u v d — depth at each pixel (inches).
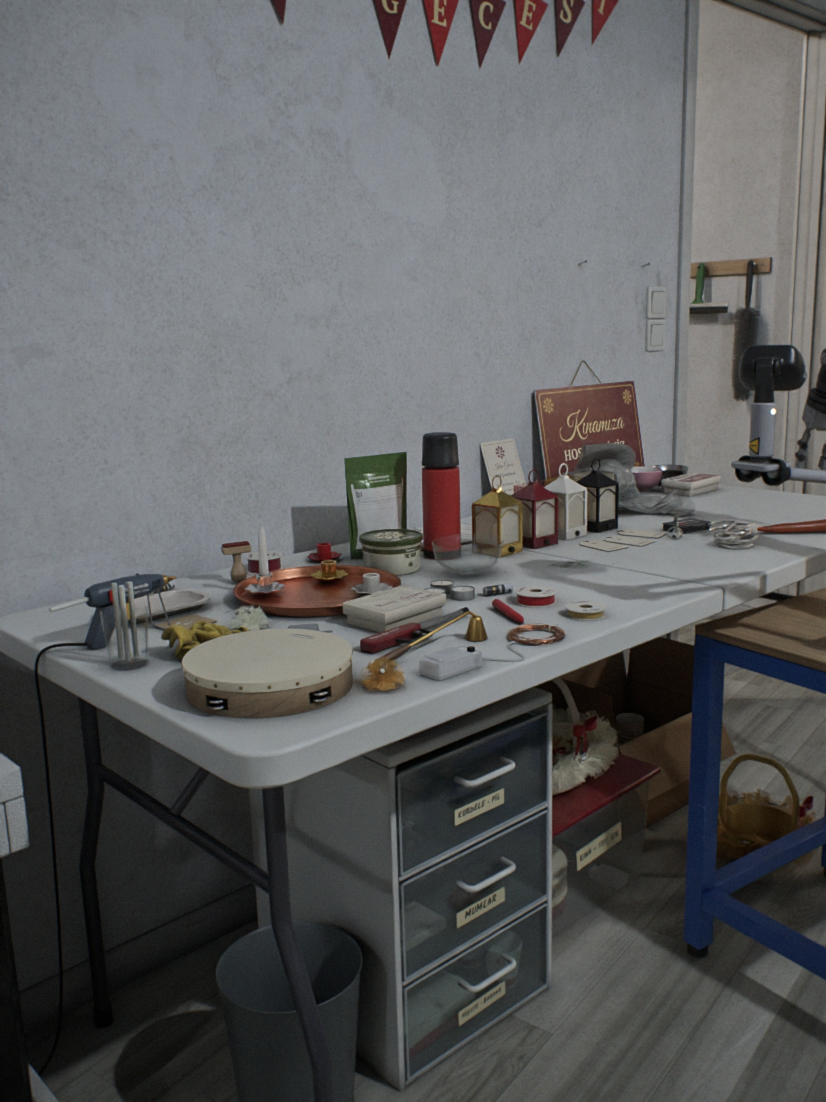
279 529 75.67
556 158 90.98
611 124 95.62
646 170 100.39
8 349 60.05
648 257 102.70
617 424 100.91
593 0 90.95
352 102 74.66
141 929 72.33
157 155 64.75
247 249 70.31
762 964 71.83
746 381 55.44
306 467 76.57
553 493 75.34
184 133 65.81
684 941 74.72
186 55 65.13
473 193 84.50
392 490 73.39
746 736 110.92
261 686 43.19
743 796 90.17
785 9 117.02
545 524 75.22
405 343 81.67
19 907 65.64
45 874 66.57
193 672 44.64
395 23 76.08
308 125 72.30
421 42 78.34
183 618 58.72
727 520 77.74
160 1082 62.07
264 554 62.87
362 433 79.91
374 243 77.99
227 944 75.84
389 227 78.79
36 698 64.39
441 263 83.13
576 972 71.50
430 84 79.57
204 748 41.91
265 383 72.93
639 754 87.80
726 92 139.53
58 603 64.49
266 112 69.79
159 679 48.76
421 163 80.10
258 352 72.14
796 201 131.50
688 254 106.63
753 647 64.33
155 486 68.04
